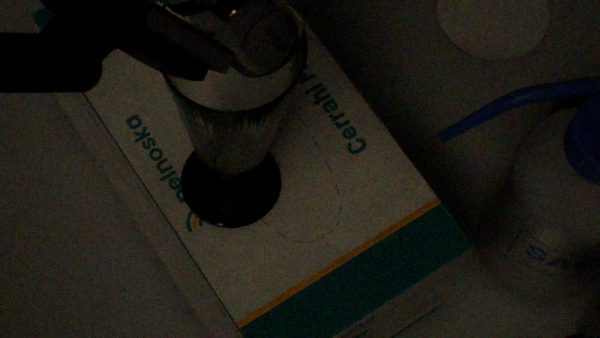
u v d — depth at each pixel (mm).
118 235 570
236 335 482
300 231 486
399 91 610
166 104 505
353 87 514
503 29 626
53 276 560
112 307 556
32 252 564
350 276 480
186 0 342
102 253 566
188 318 556
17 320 550
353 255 483
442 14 628
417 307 529
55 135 588
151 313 556
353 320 473
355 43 620
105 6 319
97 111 502
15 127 588
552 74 620
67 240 567
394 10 629
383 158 501
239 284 475
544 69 621
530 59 623
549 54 625
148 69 511
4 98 594
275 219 487
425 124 604
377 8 629
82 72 316
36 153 584
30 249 564
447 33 624
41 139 587
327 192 494
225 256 480
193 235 482
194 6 346
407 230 489
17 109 592
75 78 317
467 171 595
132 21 324
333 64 518
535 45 625
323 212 490
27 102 594
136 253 567
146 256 567
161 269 564
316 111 508
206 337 553
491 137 603
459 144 601
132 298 558
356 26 624
